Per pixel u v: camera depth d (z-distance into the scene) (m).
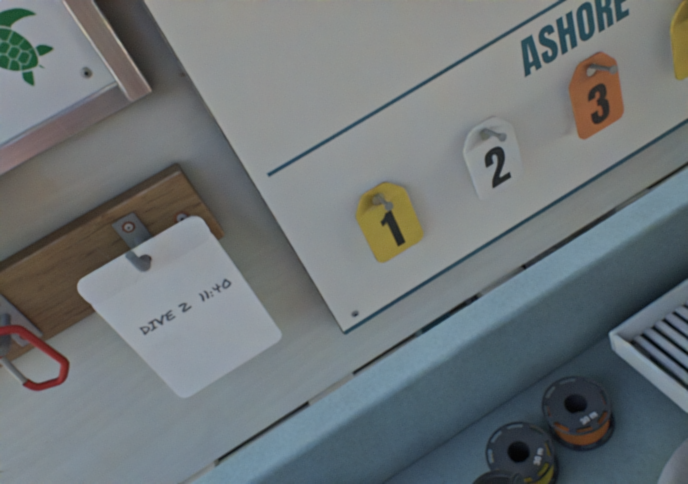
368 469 0.753
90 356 0.543
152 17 0.417
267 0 0.439
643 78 0.608
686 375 0.720
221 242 0.538
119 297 0.473
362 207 0.535
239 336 0.535
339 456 0.720
